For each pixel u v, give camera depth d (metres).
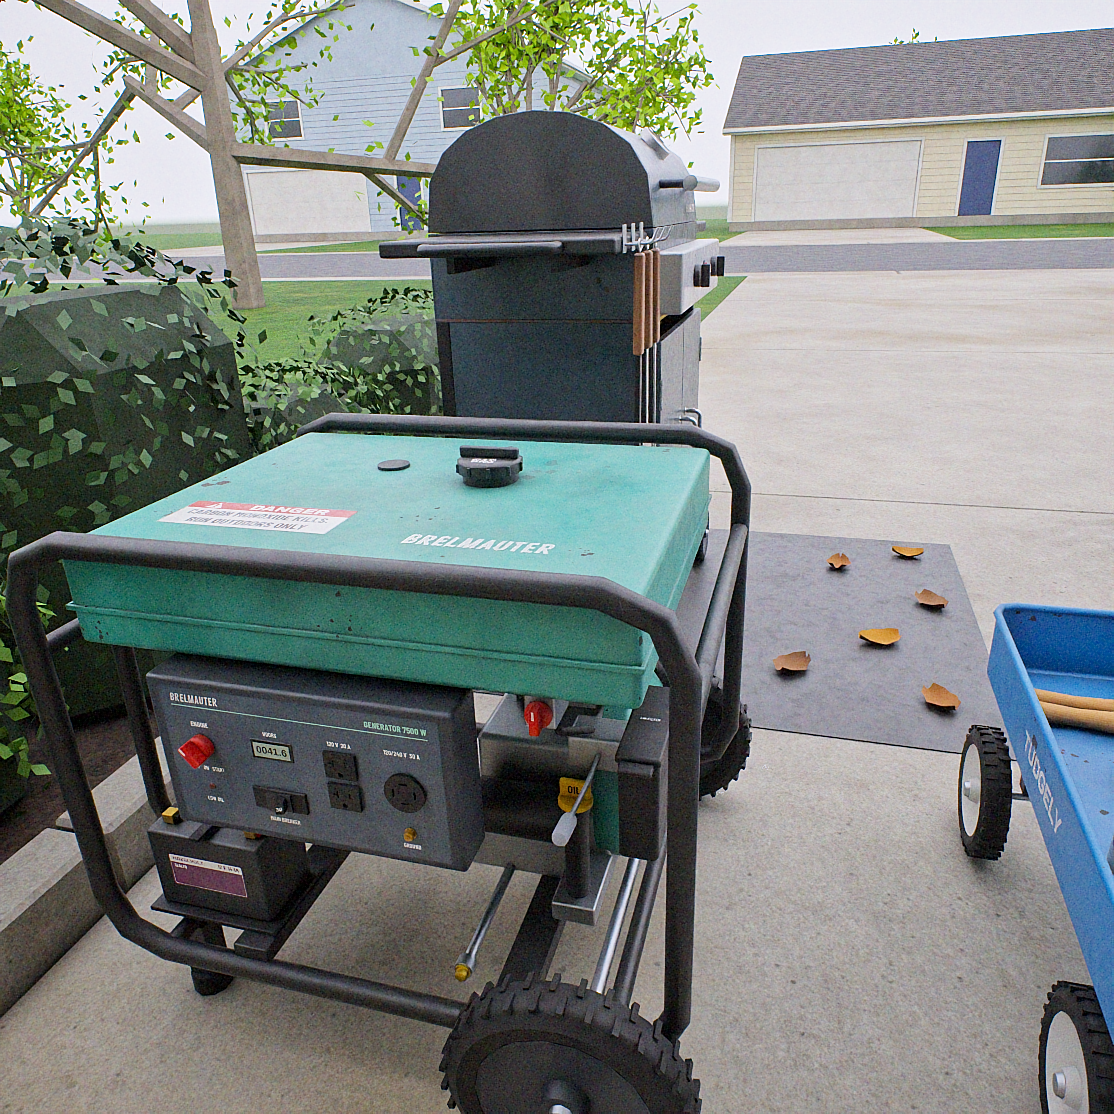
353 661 0.794
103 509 1.364
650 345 1.461
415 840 0.824
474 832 0.834
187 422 1.572
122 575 0.834
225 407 1.624
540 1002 0.769
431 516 0.887
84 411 1.358
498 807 0.964
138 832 1.273
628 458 1.067
